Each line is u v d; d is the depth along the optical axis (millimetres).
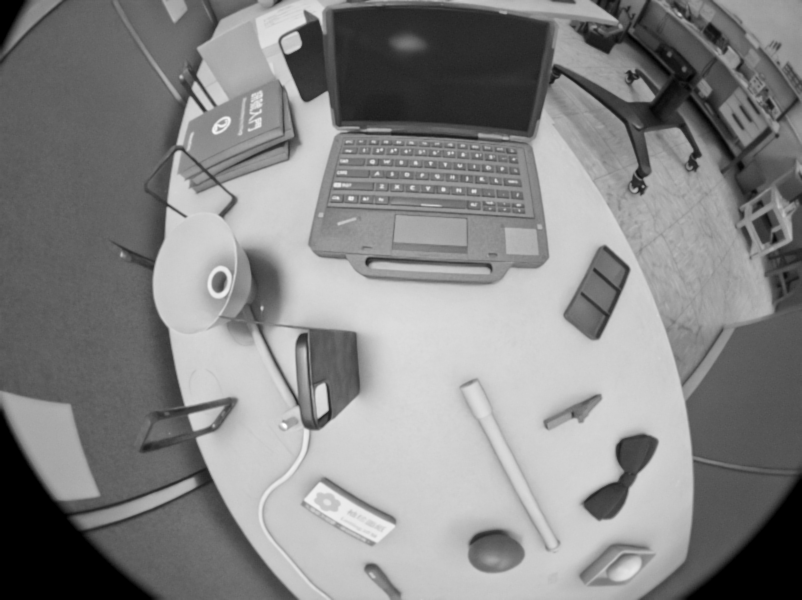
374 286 309
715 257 1069
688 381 783
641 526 140
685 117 1571
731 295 963
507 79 296
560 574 125
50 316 81
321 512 185
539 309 298
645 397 243
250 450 222
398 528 190
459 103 324
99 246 192
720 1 734
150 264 208
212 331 279
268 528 170
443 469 227
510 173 339
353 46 277
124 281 229
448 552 171
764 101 780
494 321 294
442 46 275
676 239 1118
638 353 269
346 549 169
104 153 214
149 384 204
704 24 1090
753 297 933
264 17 608
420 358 278
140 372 198
